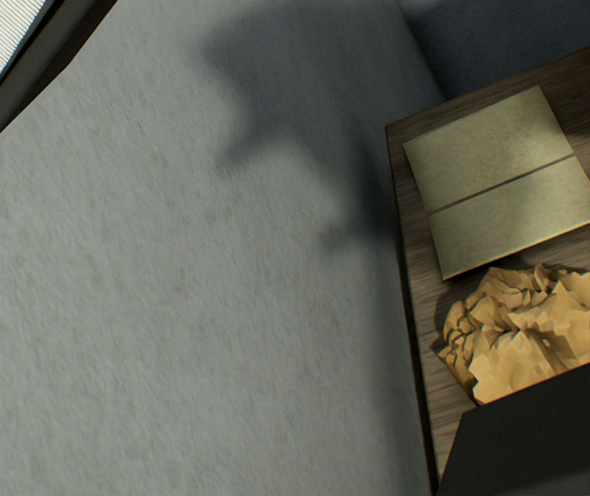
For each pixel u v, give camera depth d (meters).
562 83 0.691
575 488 0.063
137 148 0.370
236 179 0.458
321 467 0.416
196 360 0.346
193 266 0.375
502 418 0.074
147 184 0.365
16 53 0.062
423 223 0.649
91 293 0.298
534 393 0.073
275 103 0.572
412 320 0.680
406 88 1.098
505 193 0.634
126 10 0.414
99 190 0.328
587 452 0.063
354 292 0.570
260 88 0.555
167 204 0.375
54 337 0.270
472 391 0.507
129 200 0.346
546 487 0.064
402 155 0.714
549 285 0.497
